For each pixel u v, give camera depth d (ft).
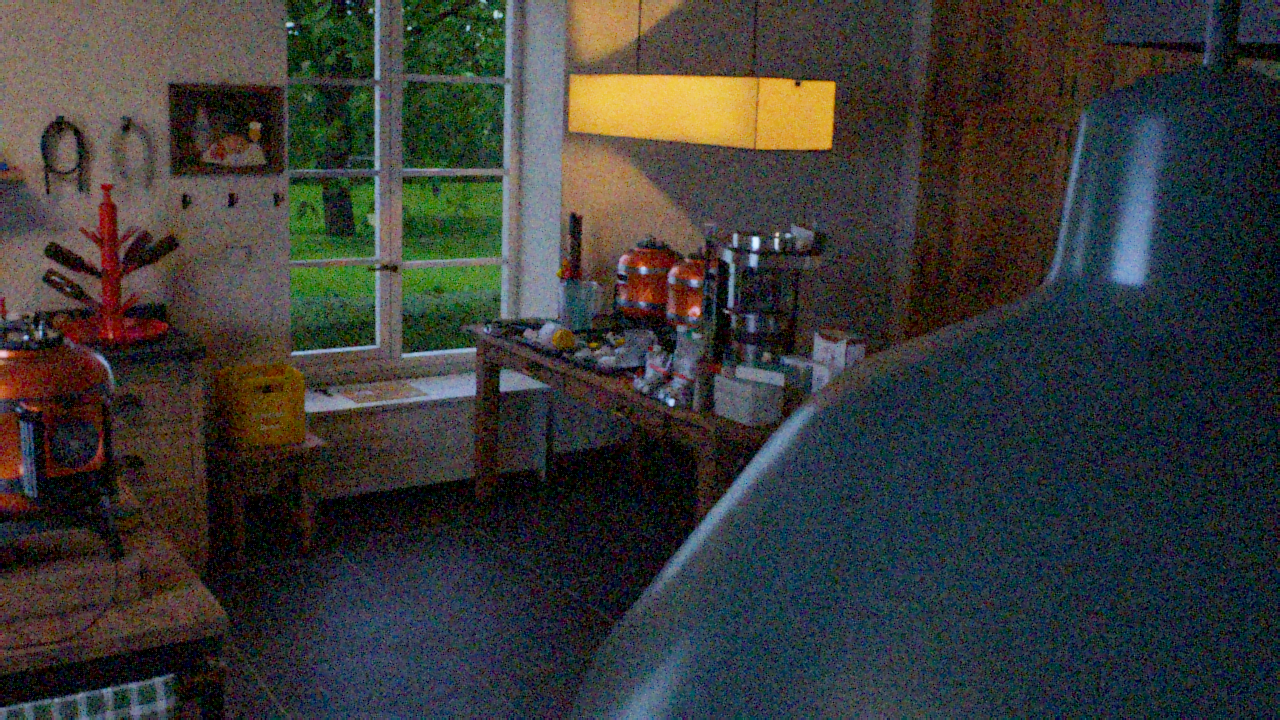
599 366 15.441
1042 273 20.063
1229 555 0.744
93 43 14.908
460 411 18.491
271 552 16.172
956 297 21.628
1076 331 0.932
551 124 18.869
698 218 20.267
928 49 21.652
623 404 14.799
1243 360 0.865
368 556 16.181
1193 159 0.890
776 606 0.891
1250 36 1.633
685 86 14.992
